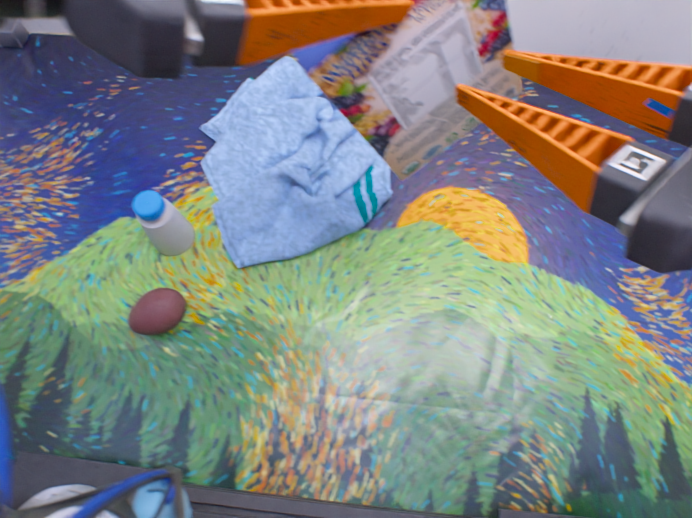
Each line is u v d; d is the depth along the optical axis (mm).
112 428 611
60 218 723
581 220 726
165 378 635
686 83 278
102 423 613
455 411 621
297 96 738
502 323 665
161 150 769
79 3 196
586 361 646
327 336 657
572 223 724
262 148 735
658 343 655
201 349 650
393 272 693
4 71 832
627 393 630
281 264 697
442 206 733
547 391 631
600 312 671
